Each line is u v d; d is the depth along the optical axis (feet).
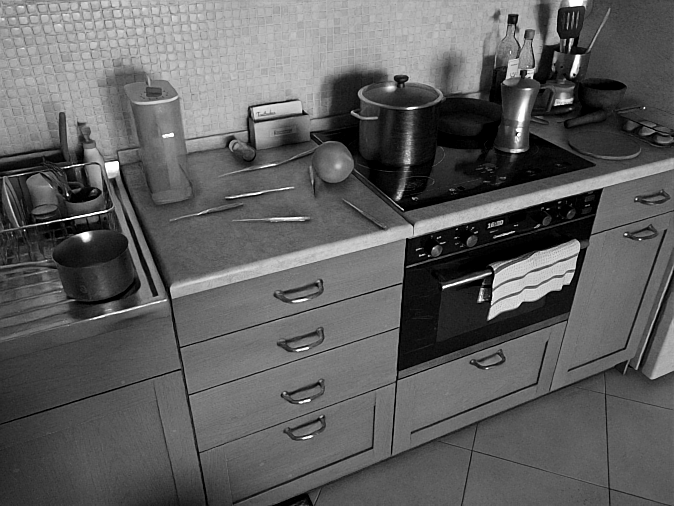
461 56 6.231
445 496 5.787
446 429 5.980
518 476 5.980
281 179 4.959
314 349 4.613
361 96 5.051
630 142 5.540
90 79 4.799
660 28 5.822
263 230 4.251
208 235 4.192
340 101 5.870
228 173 5.008
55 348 3.639
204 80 5.192
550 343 6.037
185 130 5.333
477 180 4.901
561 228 5.209
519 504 5.718
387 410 5.401
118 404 4.053
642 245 5.936
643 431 6.466
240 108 5.459
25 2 4.366
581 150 5.393
